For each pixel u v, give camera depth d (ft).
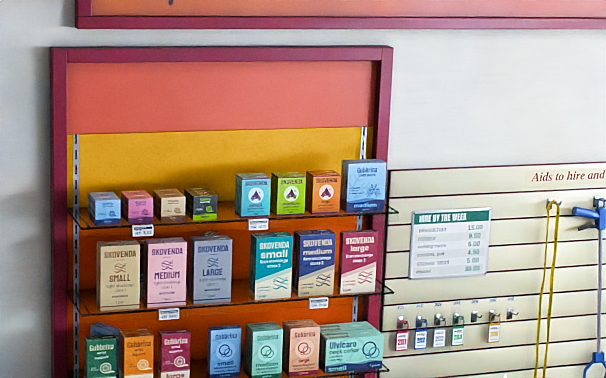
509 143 15.980
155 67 14.222
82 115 14.080
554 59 15.914
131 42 14.144
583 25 15.749
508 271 16.344
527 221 16.240
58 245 14.200
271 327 14.636
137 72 14.169
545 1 15.614
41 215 14.263
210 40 14.430
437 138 15.638
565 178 16.275
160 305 14.035
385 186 15.338
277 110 14.805
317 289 14.609
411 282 15.898
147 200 13.711
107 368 14.003
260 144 14.833
